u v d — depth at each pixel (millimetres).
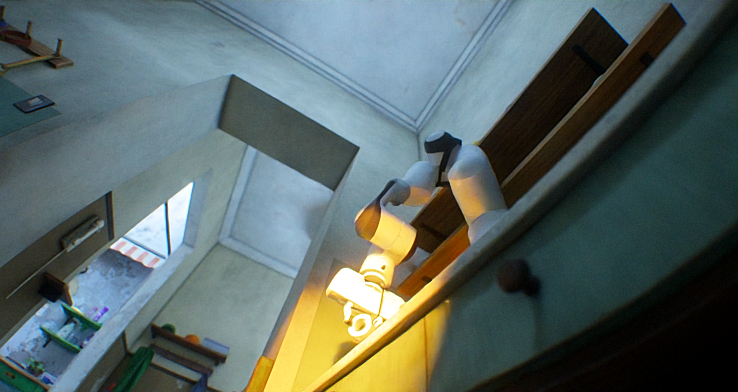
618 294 169
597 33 766
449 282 339
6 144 630
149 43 1463
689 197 153
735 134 137
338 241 1137
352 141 1961
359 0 2461
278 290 4228
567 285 208
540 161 692
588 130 635
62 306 2428
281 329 889
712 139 151
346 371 499
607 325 172
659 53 520
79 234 1253
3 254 729
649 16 775
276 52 2577
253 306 3829
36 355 2101
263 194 3799
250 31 2597
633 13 853
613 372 181
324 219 1608
